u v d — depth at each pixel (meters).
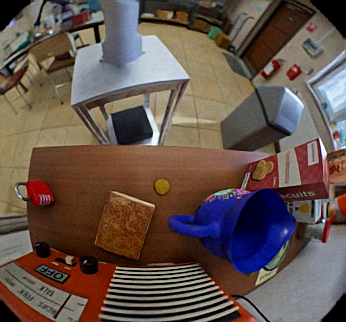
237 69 1.809
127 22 0.191
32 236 0.124
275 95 0.569
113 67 0.322
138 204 0.161
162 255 0.179
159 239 0.185
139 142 0.937
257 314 0.101
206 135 1.251
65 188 0.169
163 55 0.380
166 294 0.091
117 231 0.145
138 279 0.115
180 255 0.184
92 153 0.192
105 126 1.058
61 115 0.978
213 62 1.672
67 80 1.071
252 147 1.075
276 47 1.043
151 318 0.053
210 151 0.238
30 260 0.065
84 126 1.014
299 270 0.170
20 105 0.831
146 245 0.178
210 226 0.110
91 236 0.162
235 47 1.904
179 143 1.167
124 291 0.086
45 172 0.163
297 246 0.247
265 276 0.200
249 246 0.135
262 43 1.288
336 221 0.236
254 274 0.198
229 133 1.144
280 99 0.538
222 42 1.813
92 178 0.184
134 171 0.201
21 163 0.756
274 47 1.084
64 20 0.367
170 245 0.186
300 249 0.249
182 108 1.268
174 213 0.199
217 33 1.841
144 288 0.099
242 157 0.253
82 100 0.276
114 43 0.251
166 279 0.120
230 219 0.099
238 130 1.004
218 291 0.087
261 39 1.254
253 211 0.162
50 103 0.968
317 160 0.087
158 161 0.213
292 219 0.103
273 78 1.280
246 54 1.841
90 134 1.012
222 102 1.432
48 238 0.137
